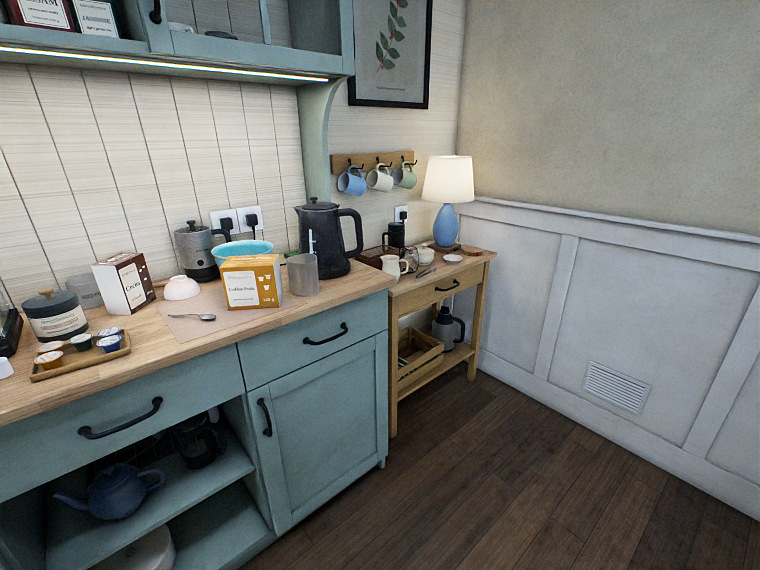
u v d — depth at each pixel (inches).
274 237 51.71
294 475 45.26
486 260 66.17
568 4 51.96
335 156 54.67
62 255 36.80
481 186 71.23
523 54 58.49
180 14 37.11
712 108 43.75
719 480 53.46
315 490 48.94
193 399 32.75
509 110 62.78
